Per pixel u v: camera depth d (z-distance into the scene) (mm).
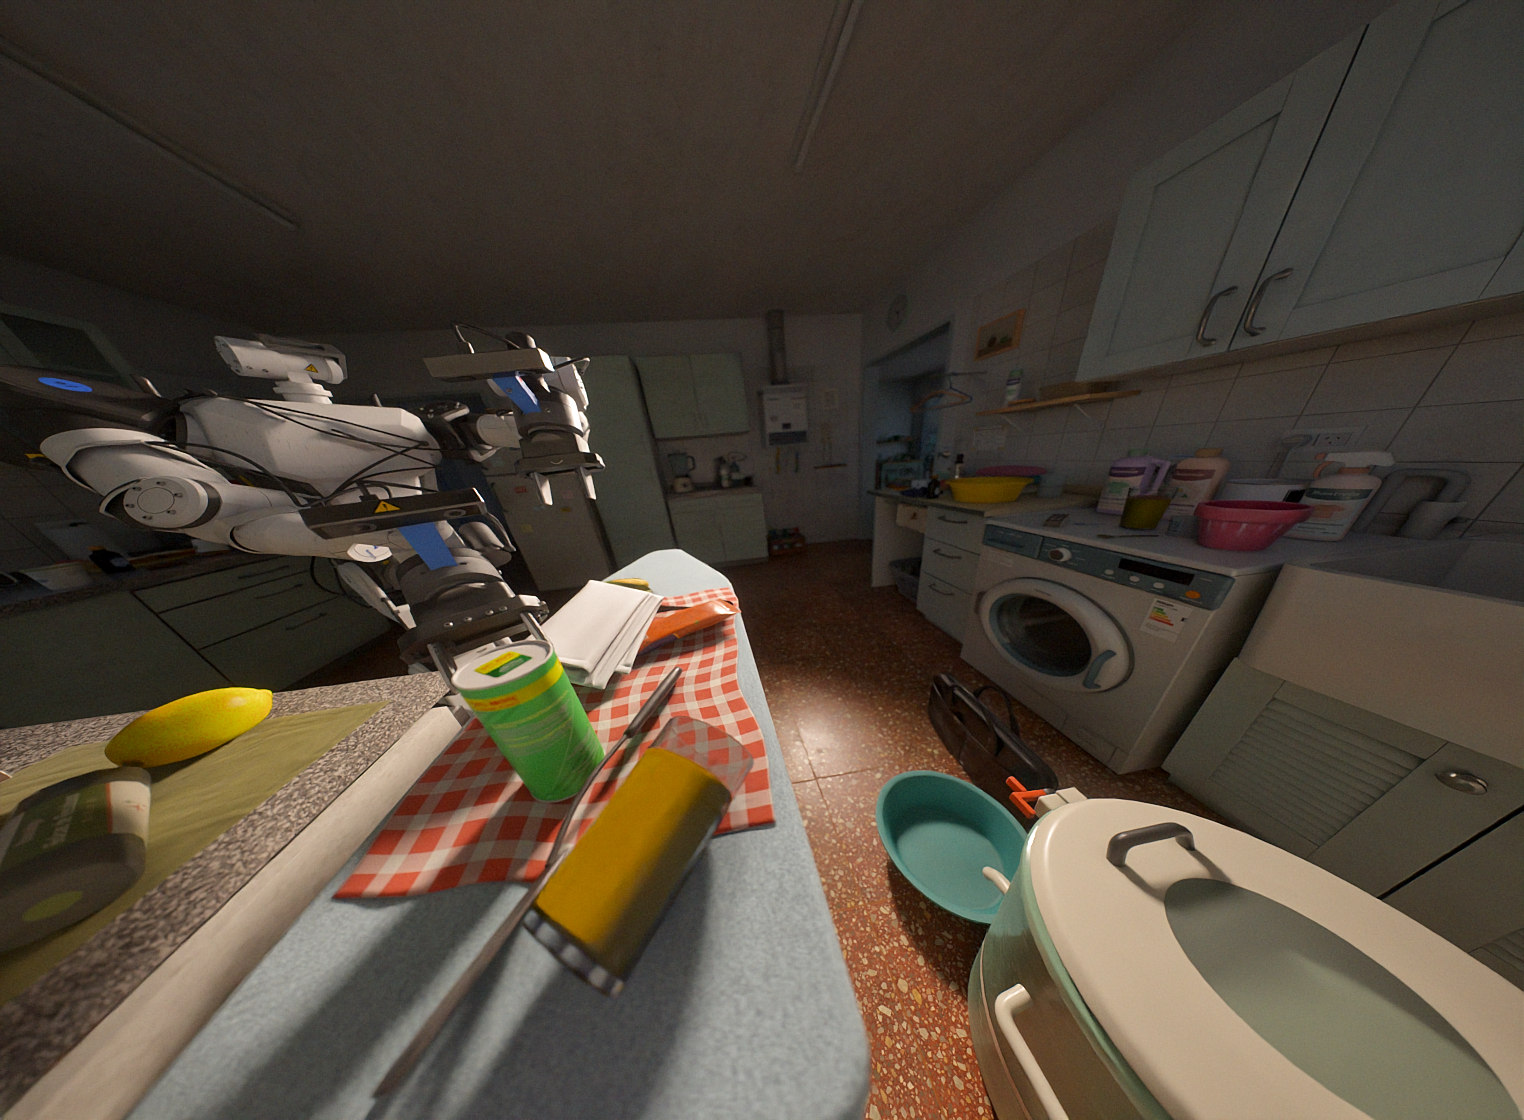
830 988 182
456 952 207
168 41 788
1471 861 515
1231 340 775
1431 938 299
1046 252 1368
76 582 1113
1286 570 605
